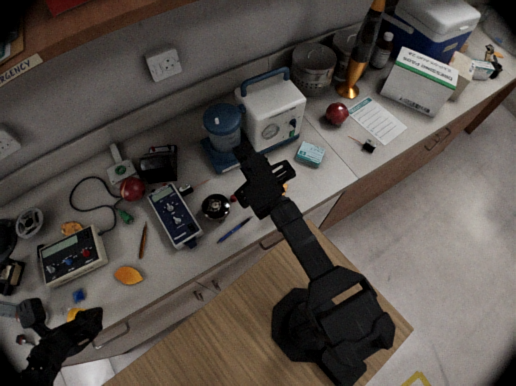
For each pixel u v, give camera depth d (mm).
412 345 1442
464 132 2131
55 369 376
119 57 720
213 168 907
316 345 656
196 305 1293
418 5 934
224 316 760
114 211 832
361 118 1007
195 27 776
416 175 1938
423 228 1757
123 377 681
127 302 717
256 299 782
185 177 891
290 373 696
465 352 1408
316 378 690
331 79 1024
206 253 781
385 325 350
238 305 774
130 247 786
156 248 786
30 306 406
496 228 1753
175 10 699
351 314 357
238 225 809
